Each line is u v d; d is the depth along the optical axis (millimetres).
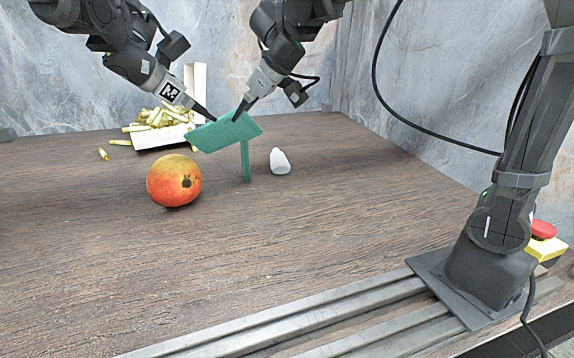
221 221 583
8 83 868
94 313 399
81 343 362
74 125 987
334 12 386
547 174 282
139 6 409
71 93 936
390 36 901
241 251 510
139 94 1007
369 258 502
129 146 898
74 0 299
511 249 318
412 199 670
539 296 401
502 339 382
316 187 707
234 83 1102
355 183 729
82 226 559
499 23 590
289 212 615
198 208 620
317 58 1165
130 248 510
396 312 411
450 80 721
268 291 437
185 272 466
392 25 885
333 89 1230
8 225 557
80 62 902
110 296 423
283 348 357
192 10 934
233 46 1033
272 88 514
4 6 781
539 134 274
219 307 411
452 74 713
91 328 380
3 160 796
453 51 700
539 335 388
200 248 514
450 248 465
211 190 684
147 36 419
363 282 408
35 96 907
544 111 265
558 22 236
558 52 242
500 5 583
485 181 674
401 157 872
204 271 468
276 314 361
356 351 330
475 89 662
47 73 888
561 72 248
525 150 286
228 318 397
